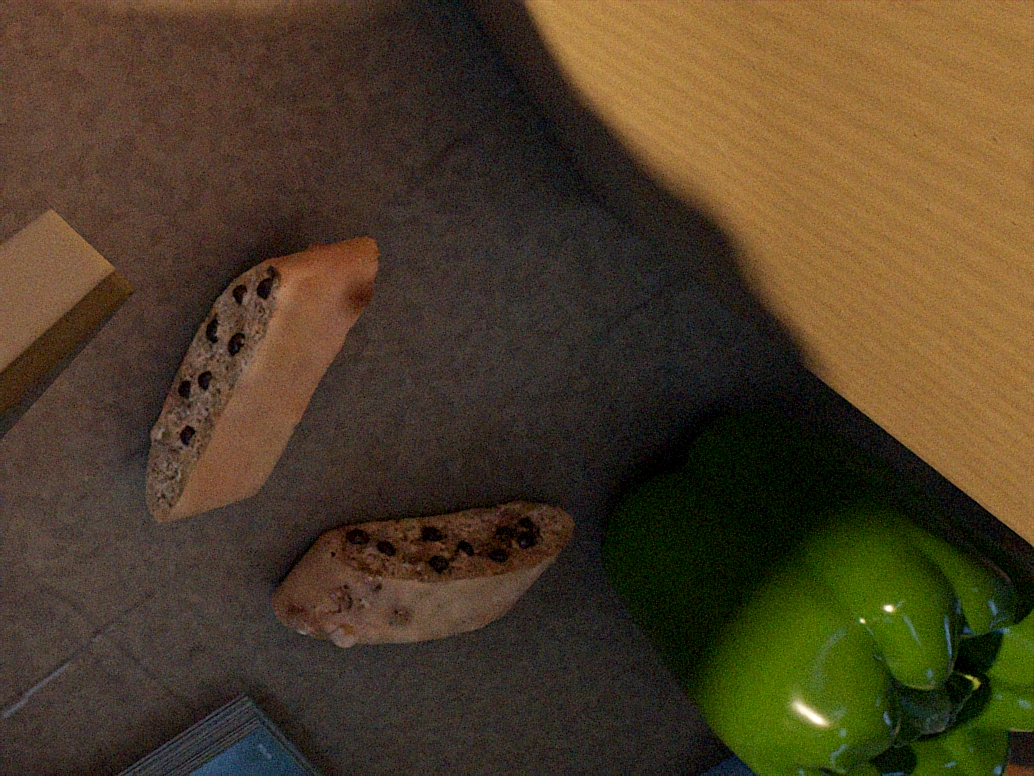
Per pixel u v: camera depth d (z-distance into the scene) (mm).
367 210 363
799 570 364
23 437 375
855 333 252
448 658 452
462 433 406
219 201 352
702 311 403
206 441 354
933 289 200
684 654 388
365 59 342
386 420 398
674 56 223
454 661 453
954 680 368
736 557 378
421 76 347
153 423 382
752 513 383
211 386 356
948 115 156
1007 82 140
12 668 415
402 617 397
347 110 347
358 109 348
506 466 416
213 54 333
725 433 403
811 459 384
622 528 414
